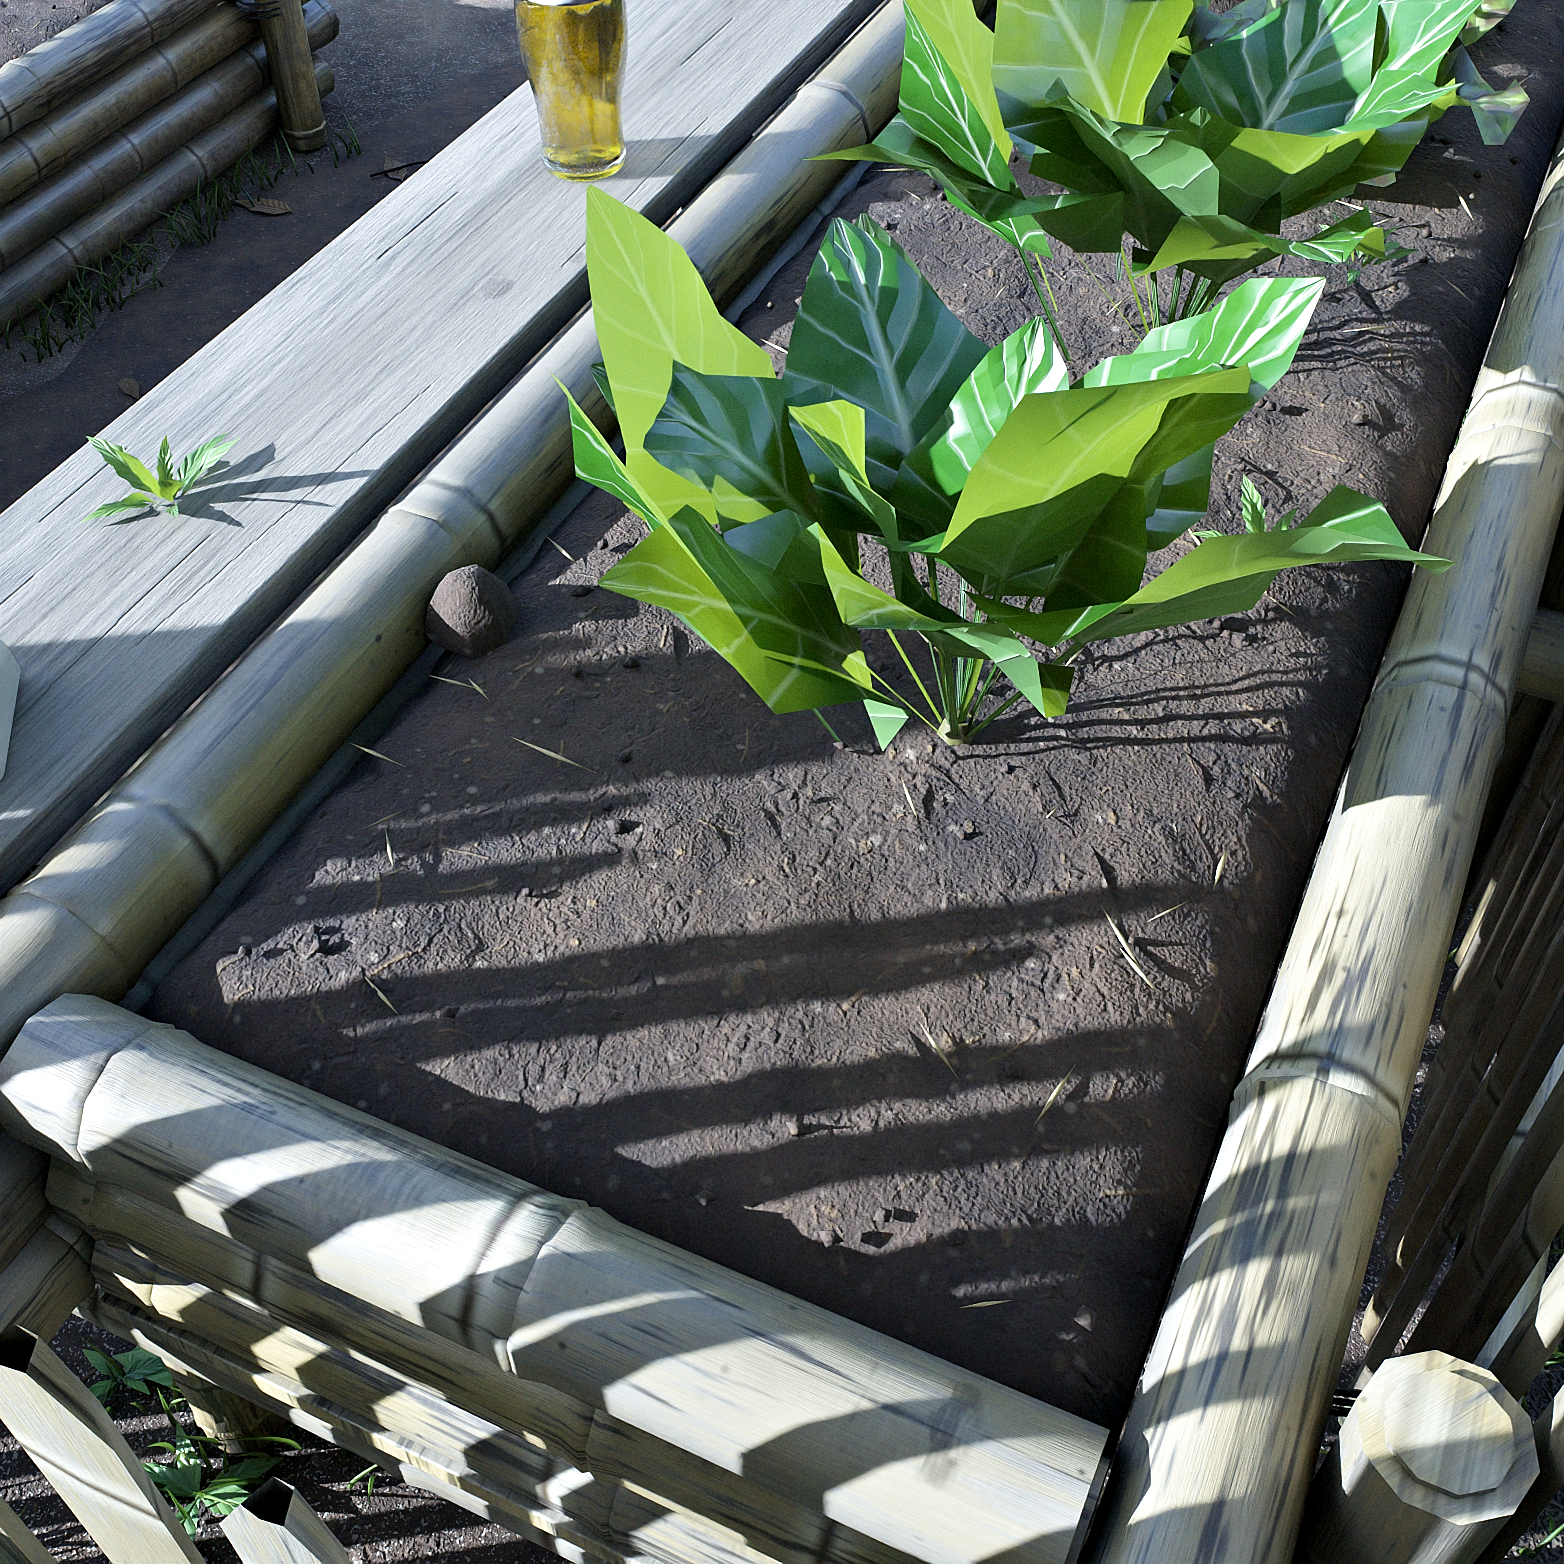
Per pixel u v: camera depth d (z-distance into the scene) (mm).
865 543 1143
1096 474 847
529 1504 904
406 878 949
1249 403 780
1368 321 1315
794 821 983
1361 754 997
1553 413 1182
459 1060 878
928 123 1111
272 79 2842
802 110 1479
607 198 882
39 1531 1391
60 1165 896
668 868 952
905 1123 845
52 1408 446
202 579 1065
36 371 2487
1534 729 1529
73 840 934
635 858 959
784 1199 823
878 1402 716
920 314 966
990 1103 851
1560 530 1389
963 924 931
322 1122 812
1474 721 988
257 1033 895
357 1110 840
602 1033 890
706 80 1509
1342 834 943
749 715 1042
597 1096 866
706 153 1430
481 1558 1375
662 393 910
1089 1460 702
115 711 988
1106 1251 813
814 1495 724
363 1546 1382
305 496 1120
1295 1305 745
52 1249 952
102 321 2574
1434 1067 1582
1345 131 1005
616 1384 744
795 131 1454
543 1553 1377
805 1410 719
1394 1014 853
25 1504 1406
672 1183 833
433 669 1105
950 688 947
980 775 1004
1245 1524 685
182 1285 940
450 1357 829
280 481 1131
